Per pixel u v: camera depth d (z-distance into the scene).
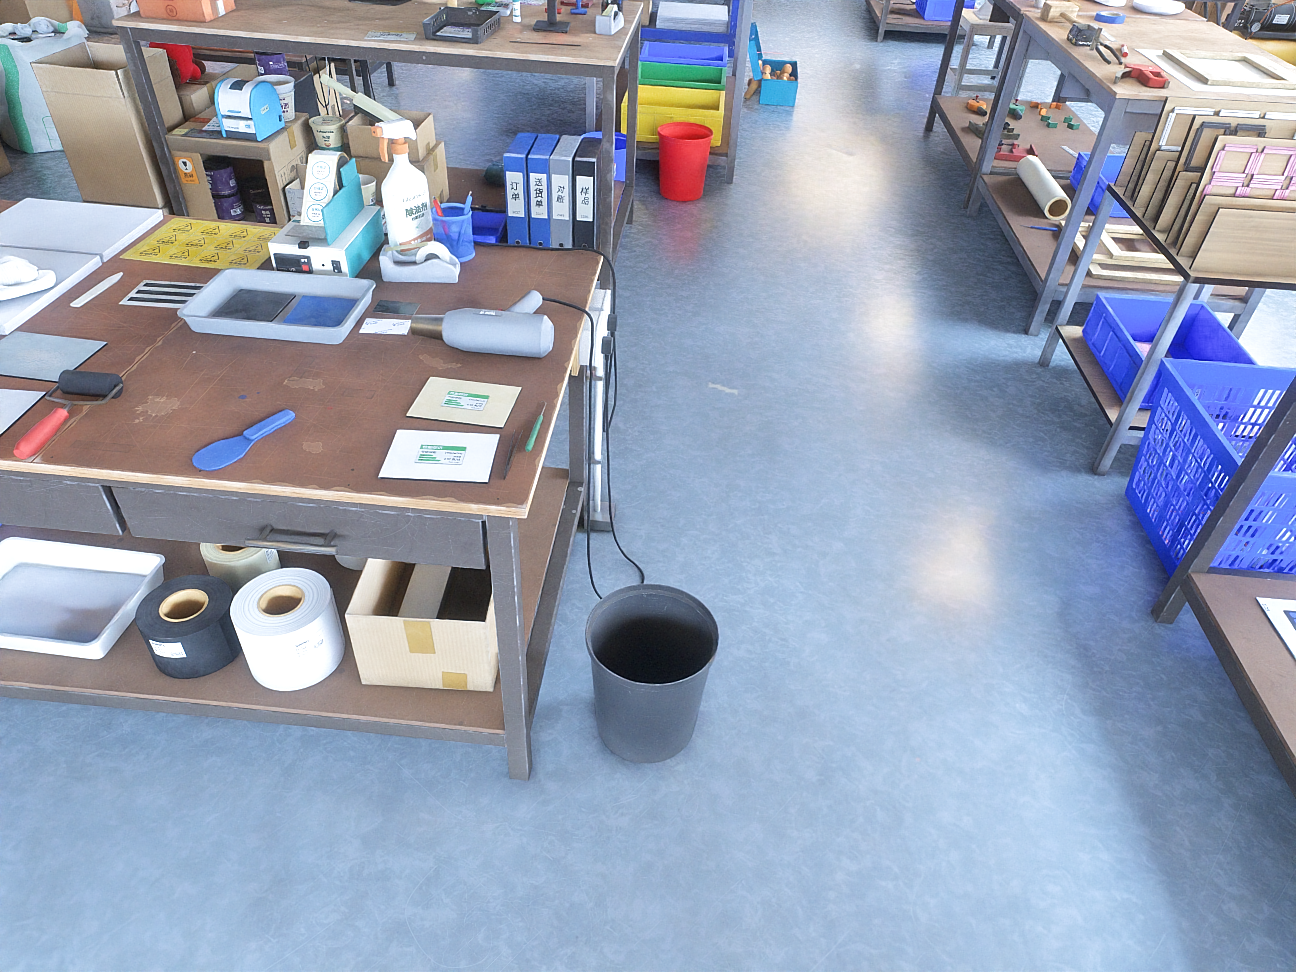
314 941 1.504
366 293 1.647
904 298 3.485
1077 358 2.838
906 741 1.869
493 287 1.777
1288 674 1.827
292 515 1.352
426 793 1.725
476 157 4.505
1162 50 3.209
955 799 1.768
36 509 1.394
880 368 3.059
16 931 1.501
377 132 1.686
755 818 1.715
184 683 1.709
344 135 3.463
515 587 1.404
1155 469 2.515
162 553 1.980
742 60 4.020
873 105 5.539
